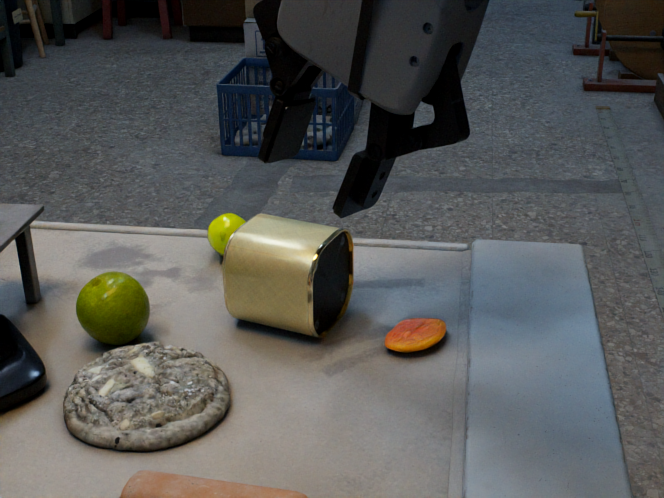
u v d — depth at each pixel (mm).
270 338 580
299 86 546
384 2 475
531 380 525
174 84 3946
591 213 2714
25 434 498
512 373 531
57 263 676
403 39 475
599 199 2804
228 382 538
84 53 4426
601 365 537
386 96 492
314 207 2782
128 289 558
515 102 3658
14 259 683
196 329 591
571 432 483
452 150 3193
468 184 2922
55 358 564
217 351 568
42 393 531
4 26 3990
